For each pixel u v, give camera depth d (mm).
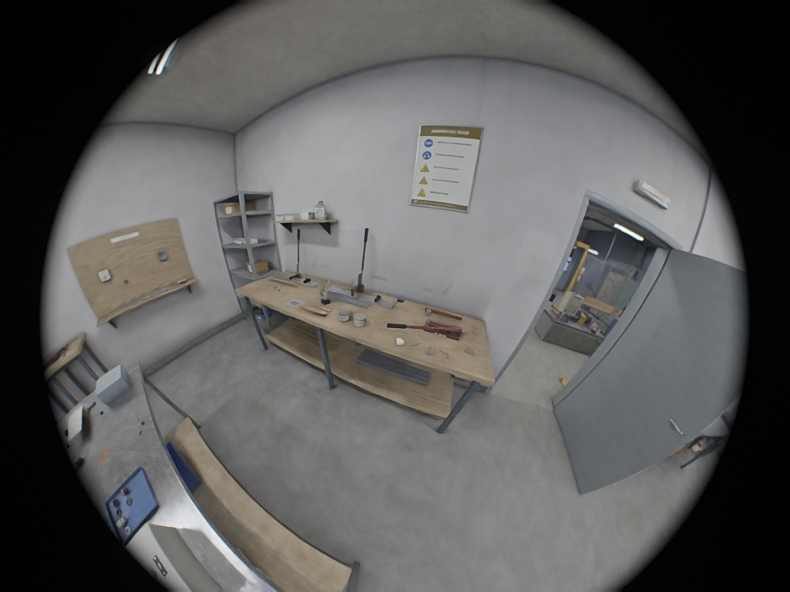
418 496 874
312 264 1744
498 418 1440
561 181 675
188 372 1304
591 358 1209
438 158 895
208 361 1519
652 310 609
